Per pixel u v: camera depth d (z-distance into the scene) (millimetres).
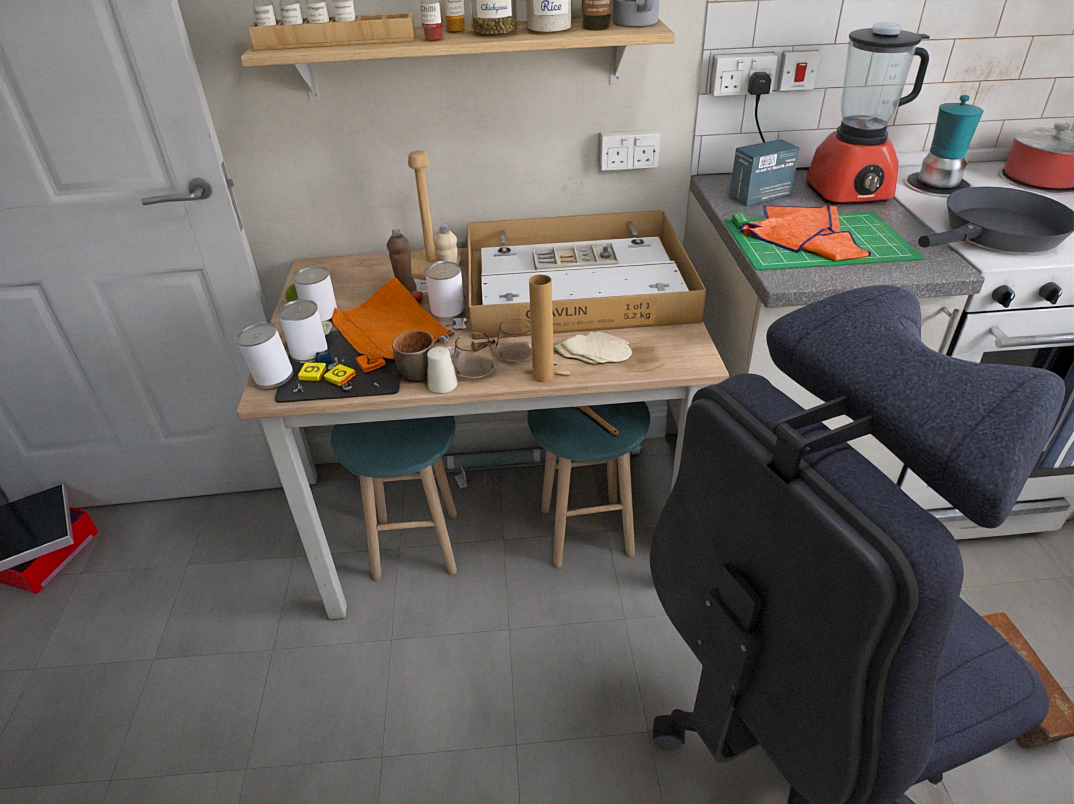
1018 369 805
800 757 1003
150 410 2086
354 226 1929
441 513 1915
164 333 1936
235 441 2185
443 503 2255
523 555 2085
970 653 1266
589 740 1656
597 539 2123
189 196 1662
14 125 1579
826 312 944
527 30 1576
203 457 2208
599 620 1907
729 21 1687
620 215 1914
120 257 1791
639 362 1531
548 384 1480
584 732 1671
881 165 1682
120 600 2000
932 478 807
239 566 2083
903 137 1894
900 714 859
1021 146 1766
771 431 911
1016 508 1906
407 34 1516
